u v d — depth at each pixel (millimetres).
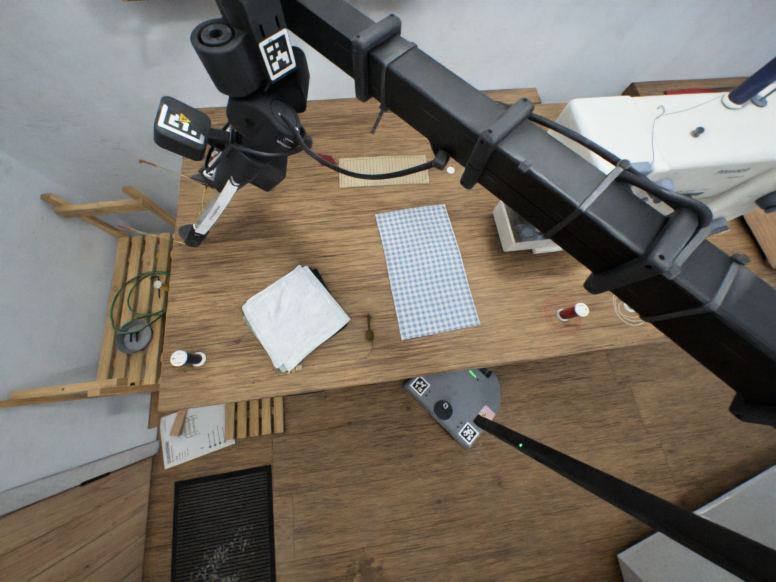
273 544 1032
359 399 1196
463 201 631
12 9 469
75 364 847
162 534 1029
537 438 1177
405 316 545
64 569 753
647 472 1155
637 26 632
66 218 870
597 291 191
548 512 1099
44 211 809
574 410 1216
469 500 1101
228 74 225
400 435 1161
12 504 654
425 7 548
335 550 1037
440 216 615
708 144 326
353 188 629
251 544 1030
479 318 552
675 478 1152
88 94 619
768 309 149
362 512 1076
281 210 606
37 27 496
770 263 600
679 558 909
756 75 314
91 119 674
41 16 483
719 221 446
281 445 1132
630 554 962
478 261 588
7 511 646
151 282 976
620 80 764
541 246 543
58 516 755
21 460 690
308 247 582
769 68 304
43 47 525
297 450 1129
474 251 595
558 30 620
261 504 1068
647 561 929
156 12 501
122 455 951
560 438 1181
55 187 847
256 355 515
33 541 694
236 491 1075
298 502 1077
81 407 849
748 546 281
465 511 1090
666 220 165
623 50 682
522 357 533
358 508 1079
